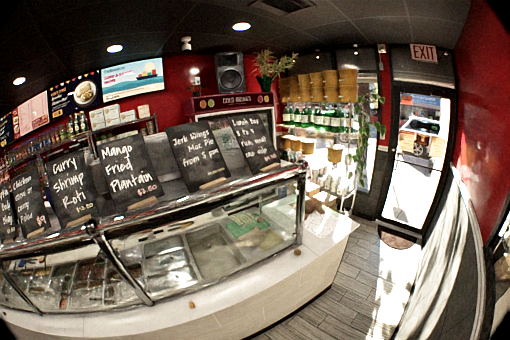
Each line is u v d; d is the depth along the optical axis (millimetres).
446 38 654
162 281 858
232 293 810
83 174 563
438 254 930
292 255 1044
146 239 1222
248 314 927
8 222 254
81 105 1542
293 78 2411
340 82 1758
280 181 878
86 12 441
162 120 2298
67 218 474
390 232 2104
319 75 1998
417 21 682
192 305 708
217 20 1231
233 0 909
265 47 2211
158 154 808
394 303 1100
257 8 1039
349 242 2144
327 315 1241
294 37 1790
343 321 1128
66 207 482
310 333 1093
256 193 817
